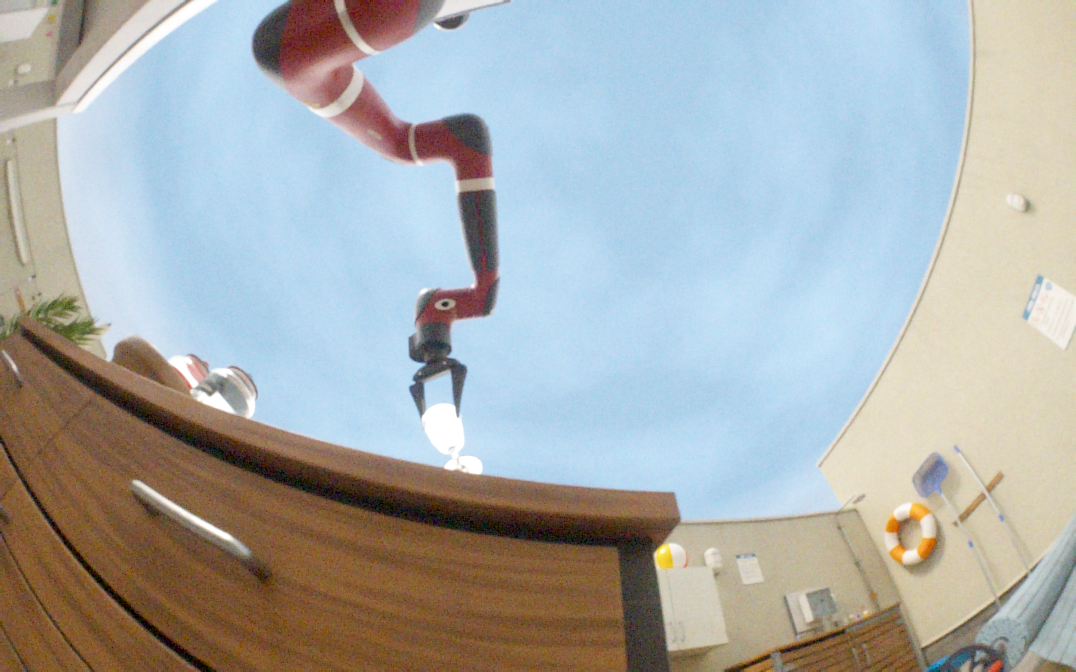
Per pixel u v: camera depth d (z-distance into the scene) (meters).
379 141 0.605
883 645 1.014
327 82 0.393
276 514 0.204
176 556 0.141
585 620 0.180
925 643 1.109
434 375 0.740
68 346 0.246
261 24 0.261
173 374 0.417
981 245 1.517
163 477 0.188
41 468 0.111
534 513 0.242
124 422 0.213
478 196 0.727
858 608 1.719
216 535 0.141
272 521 0.198
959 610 0.969
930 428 2.010
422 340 0.754
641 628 0.187
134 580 0.107
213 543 0.138
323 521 0.211
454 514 0.250
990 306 1.453
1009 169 1.037
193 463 0.213
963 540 1.270
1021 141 0.810
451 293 0.825
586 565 0.216
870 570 2.022
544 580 0.204
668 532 0.251
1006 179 1.100
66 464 0.137
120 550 0.118
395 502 0.250
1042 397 0.845
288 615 0.144
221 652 0.104
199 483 0.200
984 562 0.960
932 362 2.108
